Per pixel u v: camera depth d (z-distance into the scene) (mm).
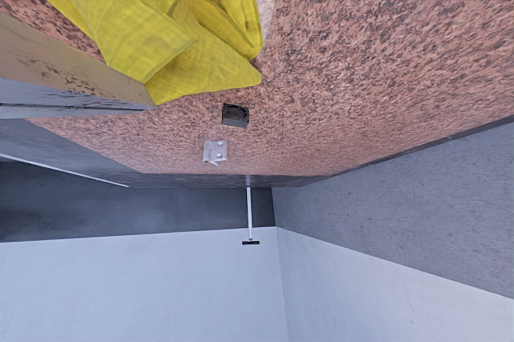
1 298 1445
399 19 147
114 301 1581
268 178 899
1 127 301
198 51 128
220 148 376
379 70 201
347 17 144
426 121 331
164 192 2139
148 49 91
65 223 1780
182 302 1680
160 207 2047
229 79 144
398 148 485
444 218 538
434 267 560
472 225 478
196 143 400
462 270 495
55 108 62
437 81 223
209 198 2224
